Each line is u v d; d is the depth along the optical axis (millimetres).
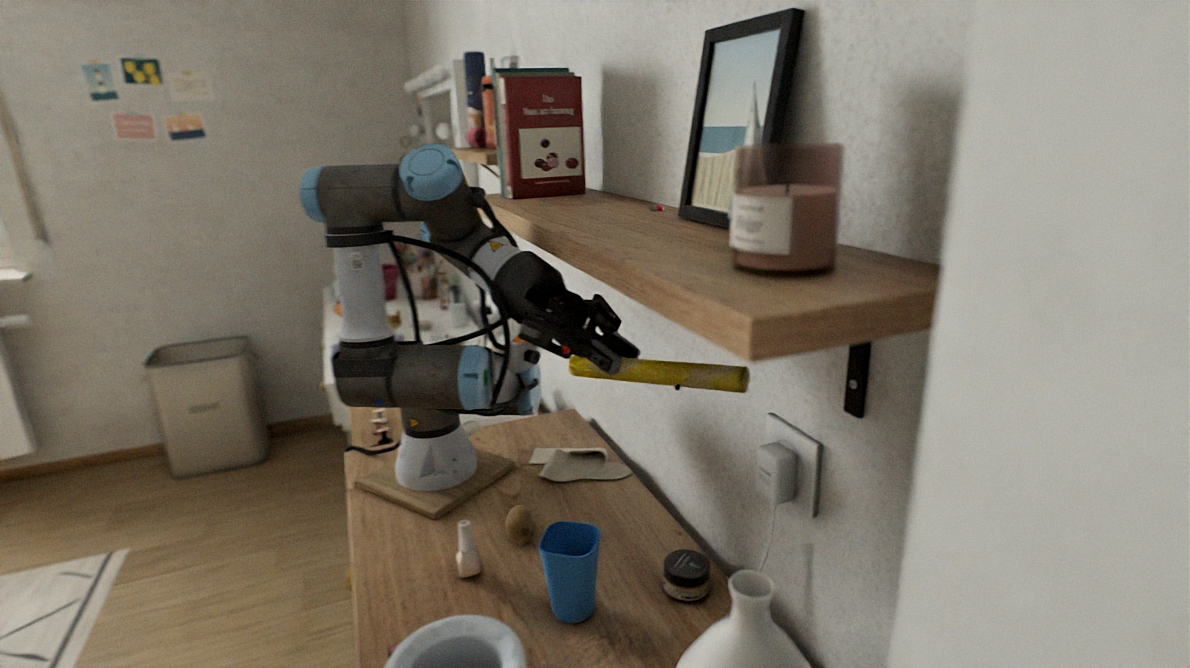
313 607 2041
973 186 246
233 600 2084
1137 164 195
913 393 530
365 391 752
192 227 2857
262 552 2317
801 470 668
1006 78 228
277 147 2893
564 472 1065
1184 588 199
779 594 756
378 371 743
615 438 1190
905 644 313
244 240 2944
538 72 989
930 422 280
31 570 2260
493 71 991
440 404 752
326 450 3037
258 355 3097
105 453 2961
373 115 2998
